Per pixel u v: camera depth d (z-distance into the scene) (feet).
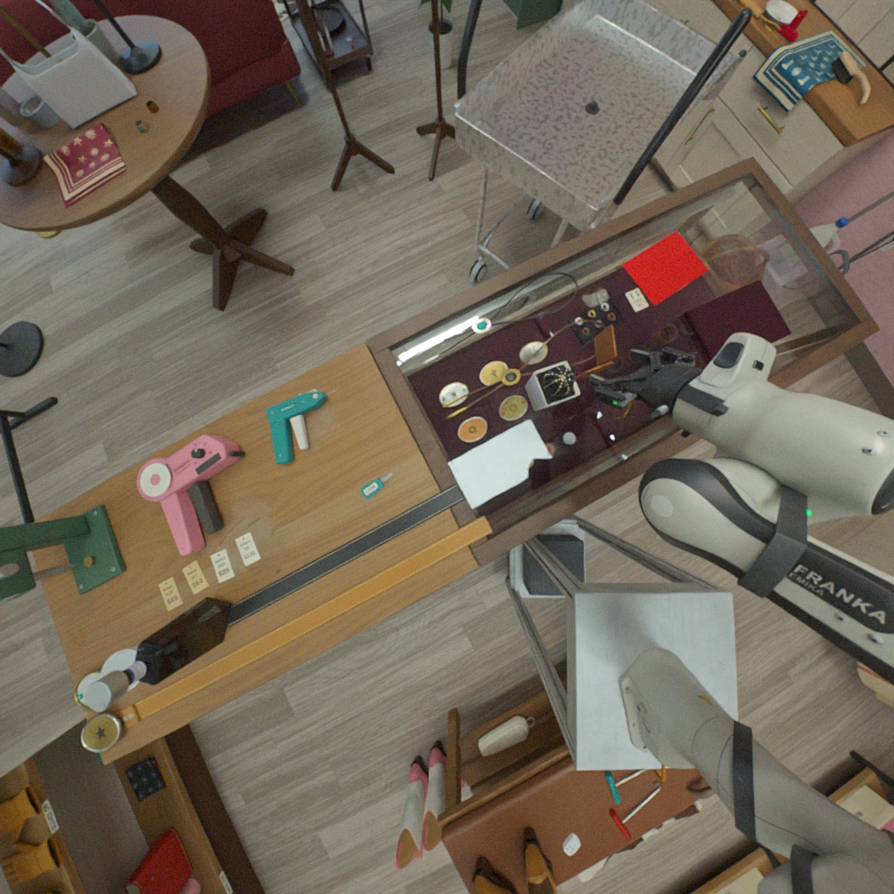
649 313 2.565
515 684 4.215
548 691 2.274
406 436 1.714
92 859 3.026
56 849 2.477
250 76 4.677
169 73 2.654
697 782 2.699
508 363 2.516
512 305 4.943
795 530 0.613
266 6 4.023
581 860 2.623
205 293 5.027
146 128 2.547
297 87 5.592
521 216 5.157
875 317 4.230
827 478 0.660
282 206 5.230
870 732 4.051
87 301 5.042
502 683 4.219
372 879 3.890
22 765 2.583
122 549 1.645
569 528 4.013
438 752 3.903
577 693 1.751
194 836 3.517
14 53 3.143
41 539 1.396
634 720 1.700
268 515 1.664
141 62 2.623
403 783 4.056
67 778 3.198
